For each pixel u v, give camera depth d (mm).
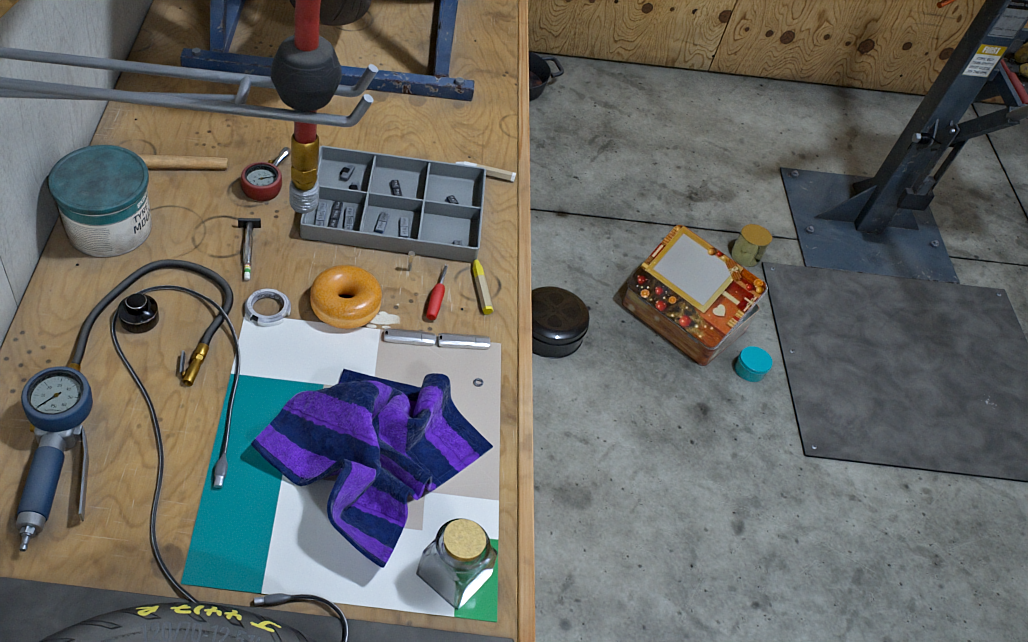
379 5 1714
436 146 1479
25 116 1188
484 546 961
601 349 2377
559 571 1993
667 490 2132
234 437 1123
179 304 1248
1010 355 2436
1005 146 2994
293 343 1217
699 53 3088
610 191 2749
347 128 1493
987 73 2270
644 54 3111
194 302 1251
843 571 2032
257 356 1200
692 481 2151
